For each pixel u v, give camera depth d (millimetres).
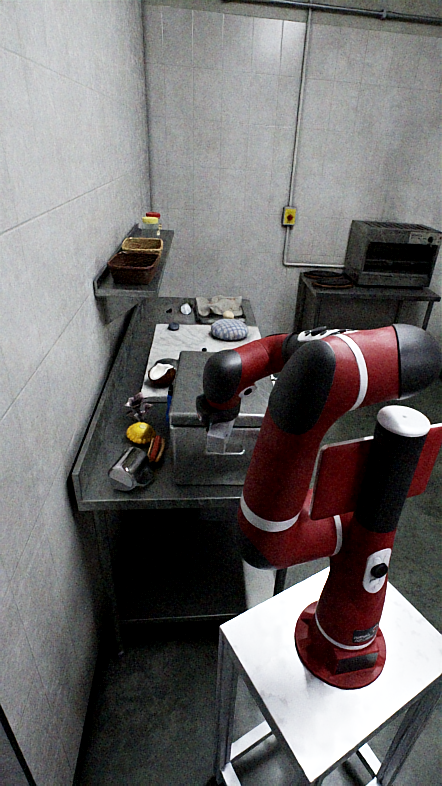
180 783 1409
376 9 2945
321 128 3267
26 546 950
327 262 3784
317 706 885
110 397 1657
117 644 1680
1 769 942
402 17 2941
